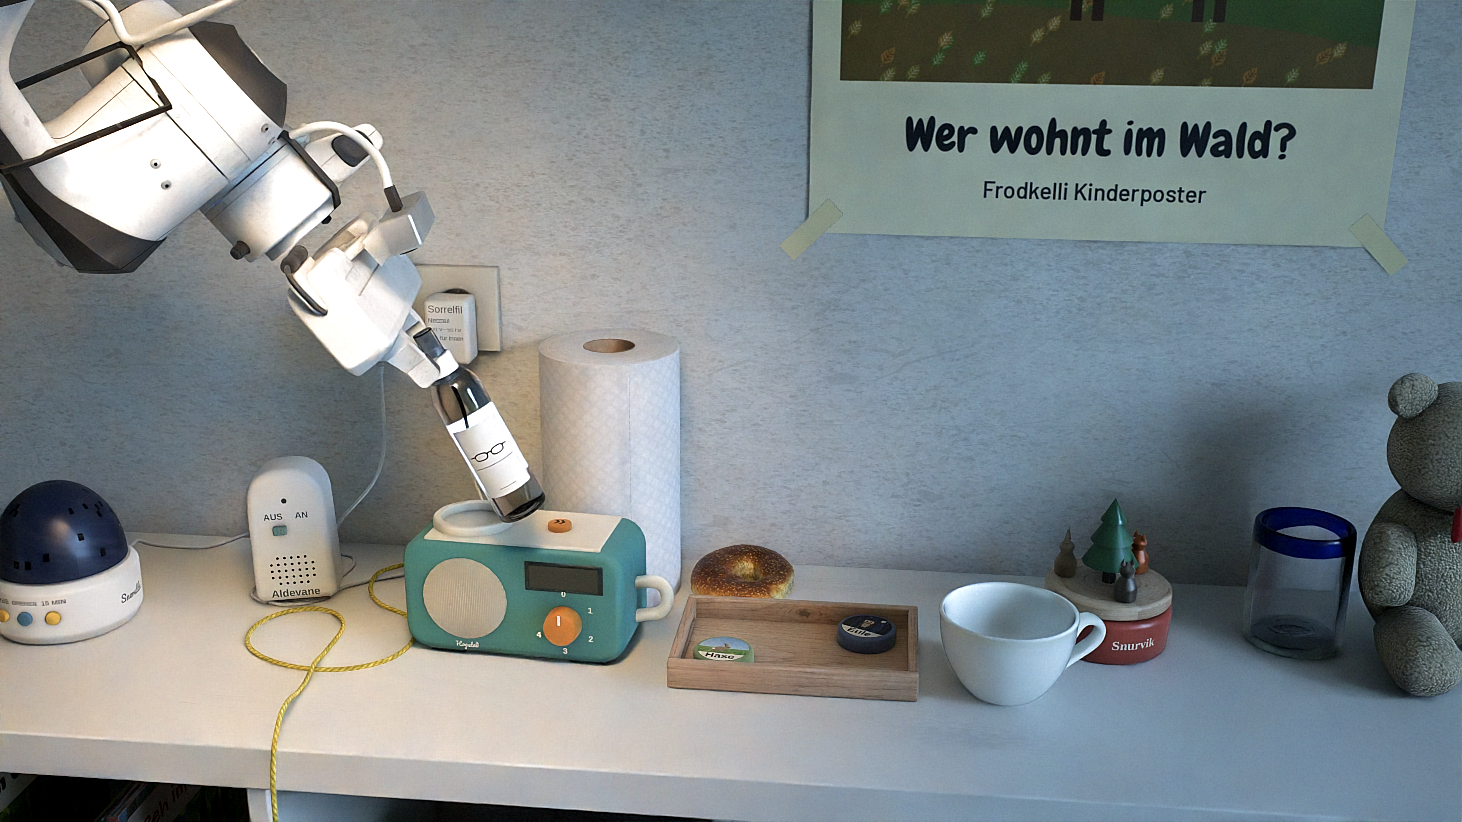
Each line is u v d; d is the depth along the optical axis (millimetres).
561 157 1357
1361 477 1368
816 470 1423
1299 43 1255
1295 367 1343
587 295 1394
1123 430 1378
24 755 1130
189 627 1296
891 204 1335
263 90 945
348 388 1449
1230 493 1385
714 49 1313
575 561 1201
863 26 1290
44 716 1148
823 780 1068
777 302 1377
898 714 1159
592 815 1566
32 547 1238
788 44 1305
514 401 1434
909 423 1398
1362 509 1377
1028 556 1426
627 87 1332
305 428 1467
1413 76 1258
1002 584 1227
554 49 1328
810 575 1410
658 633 1291
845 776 1073
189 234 1418
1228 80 1271
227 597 1355
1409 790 1061
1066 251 1334
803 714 1158
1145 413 1371
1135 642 1230
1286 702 1182
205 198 962
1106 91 1284
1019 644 1127
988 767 1086
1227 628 1308
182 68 920
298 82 1362
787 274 1368
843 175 1332
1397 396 1187
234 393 1463
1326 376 1343
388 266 1134
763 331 1387
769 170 1340
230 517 1505
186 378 1464
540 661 1240
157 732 1126
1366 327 1326
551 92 1340
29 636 1248
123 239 928
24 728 1130
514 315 1408
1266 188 1296
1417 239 1298
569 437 1285
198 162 933
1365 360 1335
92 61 997
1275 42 1257
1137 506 1399
